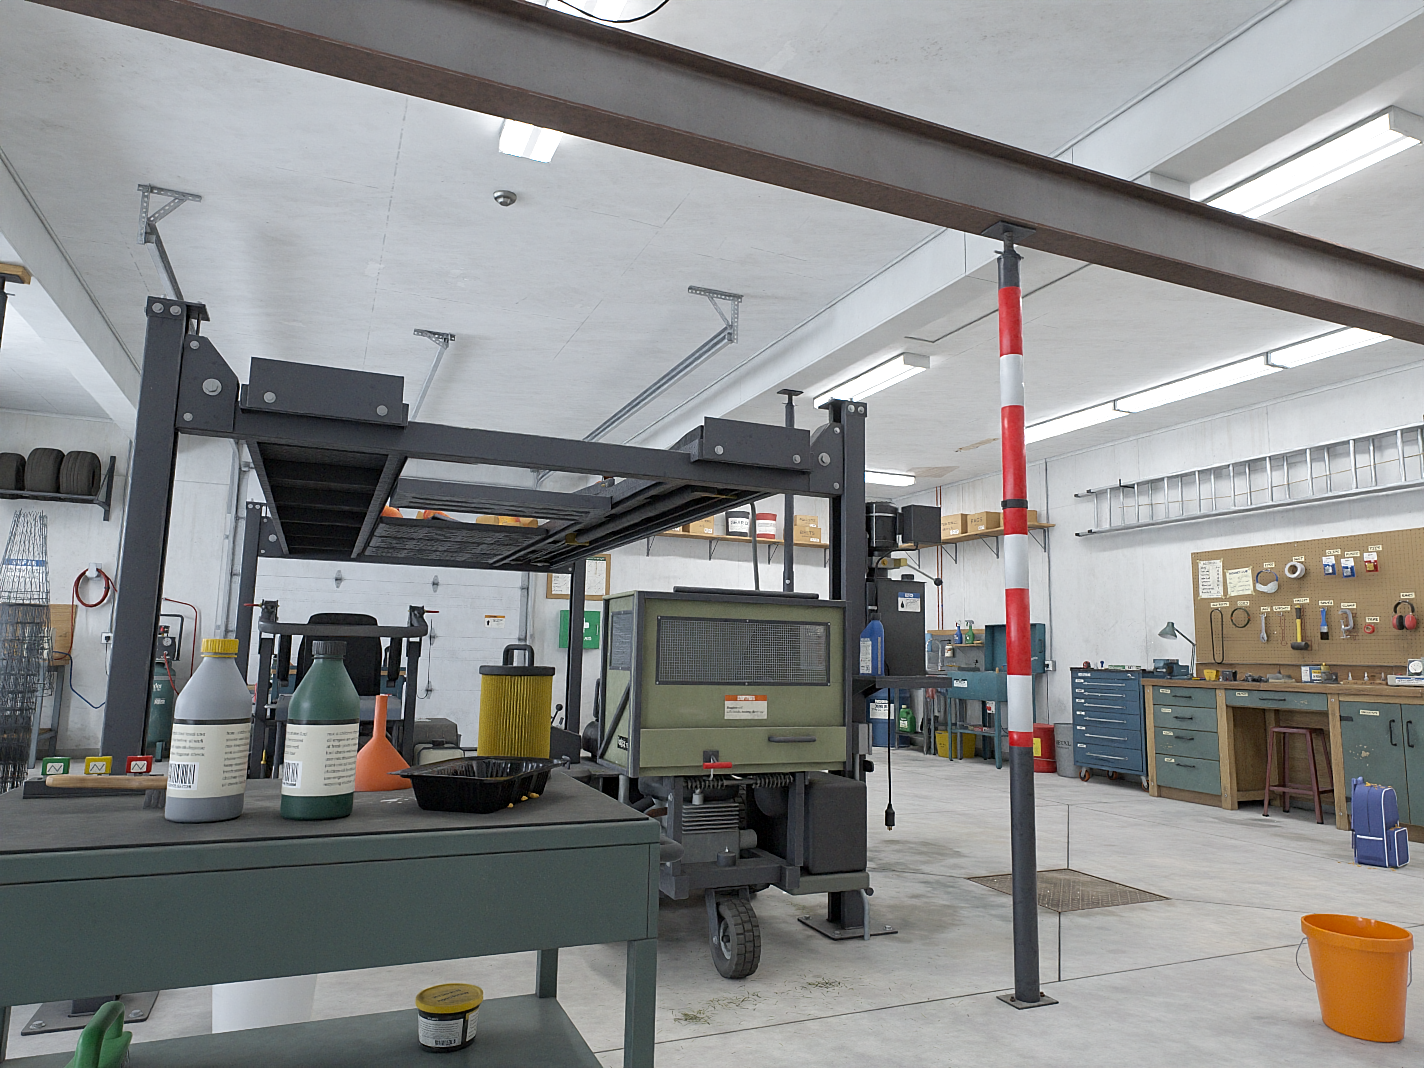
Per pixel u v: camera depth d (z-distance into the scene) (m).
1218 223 3.479
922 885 4.103
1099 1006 2.694
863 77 3.251
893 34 3.024
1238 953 3.225
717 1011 2.595
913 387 6.922
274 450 3.637
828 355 5.322
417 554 6.403
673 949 3.132
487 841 1.038
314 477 3.859
